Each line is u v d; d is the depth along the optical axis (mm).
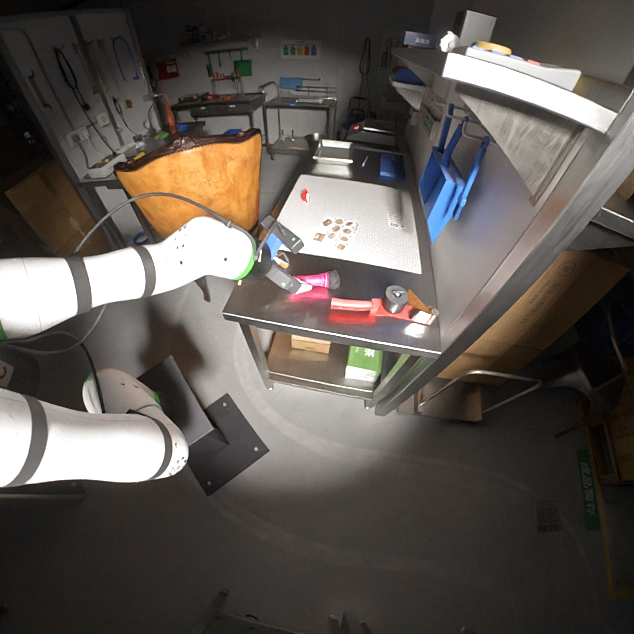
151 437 370
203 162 855
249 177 1106
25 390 1196
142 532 937
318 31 2060
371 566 903
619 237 322
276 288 789
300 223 977
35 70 756
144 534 933
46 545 807
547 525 921
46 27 698
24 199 1165
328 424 1308
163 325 1633
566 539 857
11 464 149
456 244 672
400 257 880
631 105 150
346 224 978
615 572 700
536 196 330
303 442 1252
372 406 1287
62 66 873
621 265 554
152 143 1525
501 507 1009
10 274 224
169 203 970
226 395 1371
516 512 983
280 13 1938
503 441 1212
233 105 2504
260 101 2755
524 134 268
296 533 996
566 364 1087
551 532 893
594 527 859
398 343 688
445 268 738
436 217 635
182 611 749
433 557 907
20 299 232
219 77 2623
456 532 965
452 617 733
